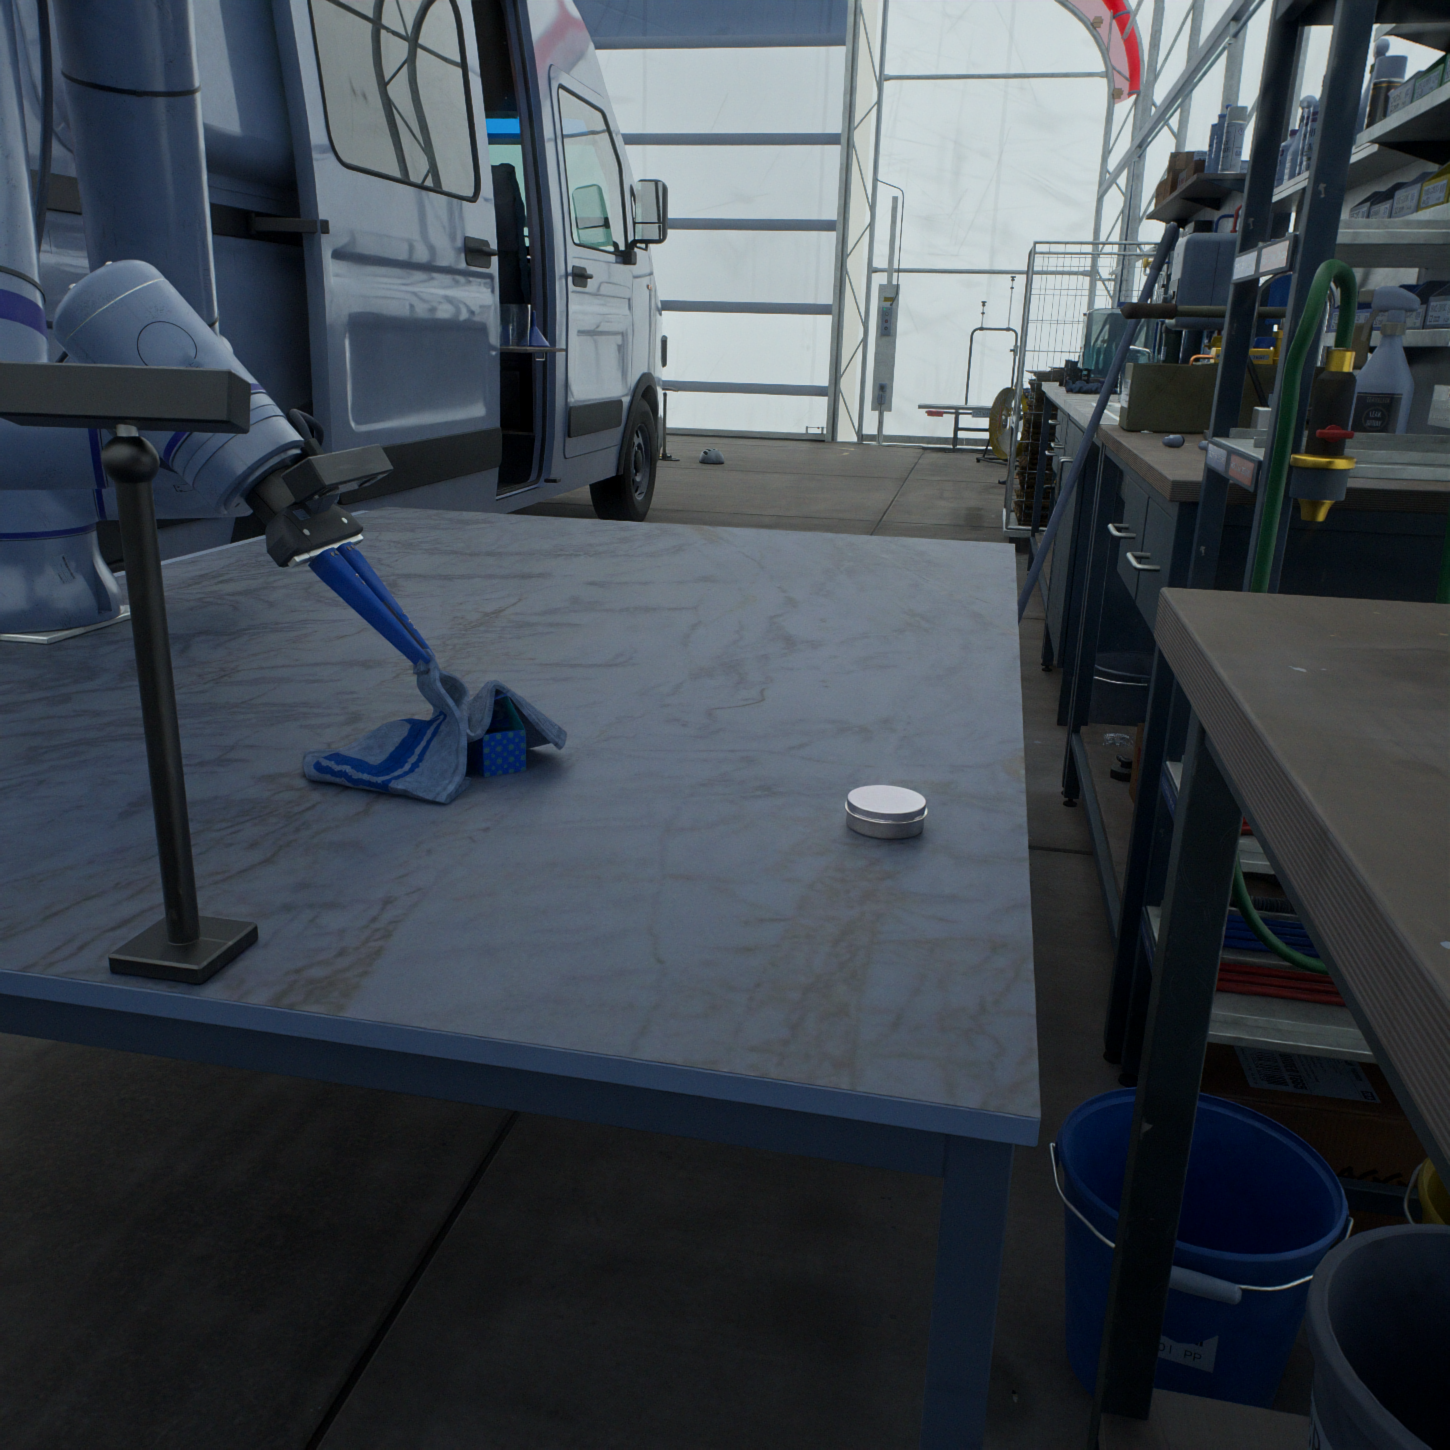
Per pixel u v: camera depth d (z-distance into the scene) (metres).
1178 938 0.939
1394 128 2.378
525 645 1.516
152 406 0.643
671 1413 1.303
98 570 1.538
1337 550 1.710
